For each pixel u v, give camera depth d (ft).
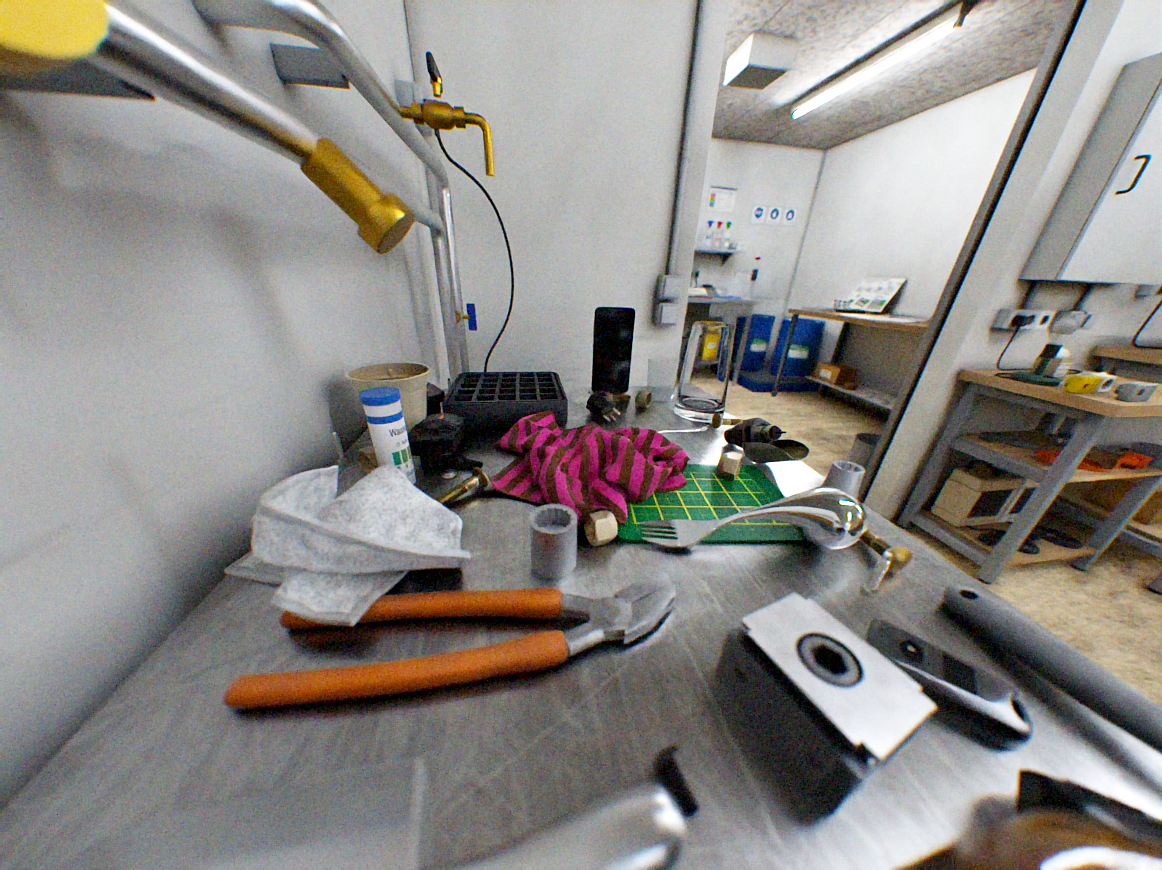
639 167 3.234
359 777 0.411
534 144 3.041
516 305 3.575
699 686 0.631
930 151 8.978
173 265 0.778
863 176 10.766
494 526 1.008
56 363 0.573
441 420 1.382
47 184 0.569
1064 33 3.623
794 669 0.530
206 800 0.473
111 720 0.551
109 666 0.628
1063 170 3.858
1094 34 3.441
